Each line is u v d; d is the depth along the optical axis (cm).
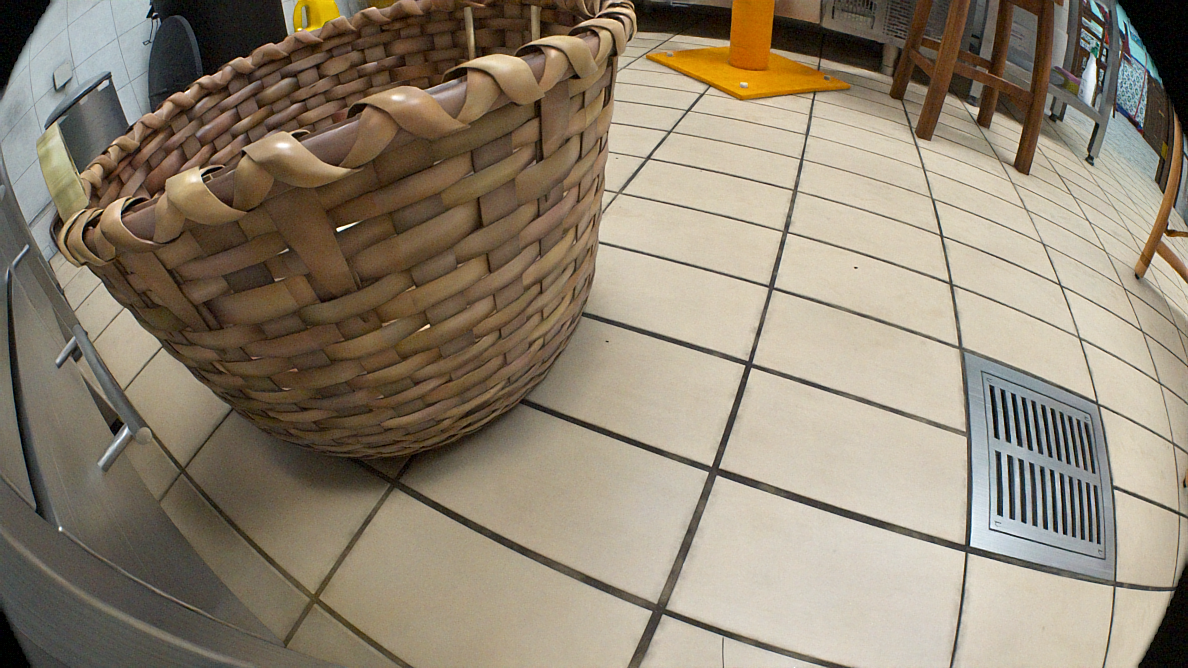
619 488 39.6
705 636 30.9
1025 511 32.9
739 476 39.6
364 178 18.1
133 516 17.6
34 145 70.0
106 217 13.6
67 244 14.8
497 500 39.4
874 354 47.3
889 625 29.2
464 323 27.9
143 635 9.0
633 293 55.4
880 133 87.4
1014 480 35.2
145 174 32.3
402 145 18.0
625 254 60.3
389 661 30.2
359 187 18.3
